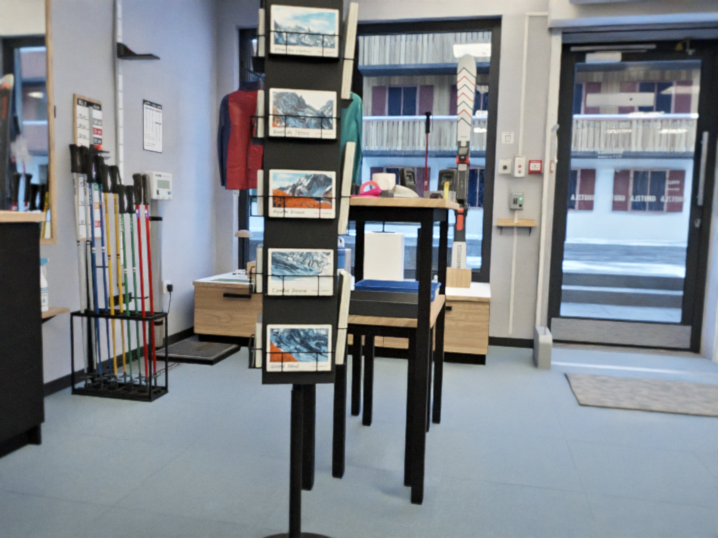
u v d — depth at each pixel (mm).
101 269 3353
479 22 4278
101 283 3359
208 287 4093
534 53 4139
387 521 1852
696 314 4270
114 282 3477
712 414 2922
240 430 2579
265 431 2574
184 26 4128
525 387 3334
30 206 2723
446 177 2650
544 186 4146
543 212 4162
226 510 1894
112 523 1799
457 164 4042
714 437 2641
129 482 2068
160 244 3857
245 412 2808
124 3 3449
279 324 1409
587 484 2144
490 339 4370
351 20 1393
